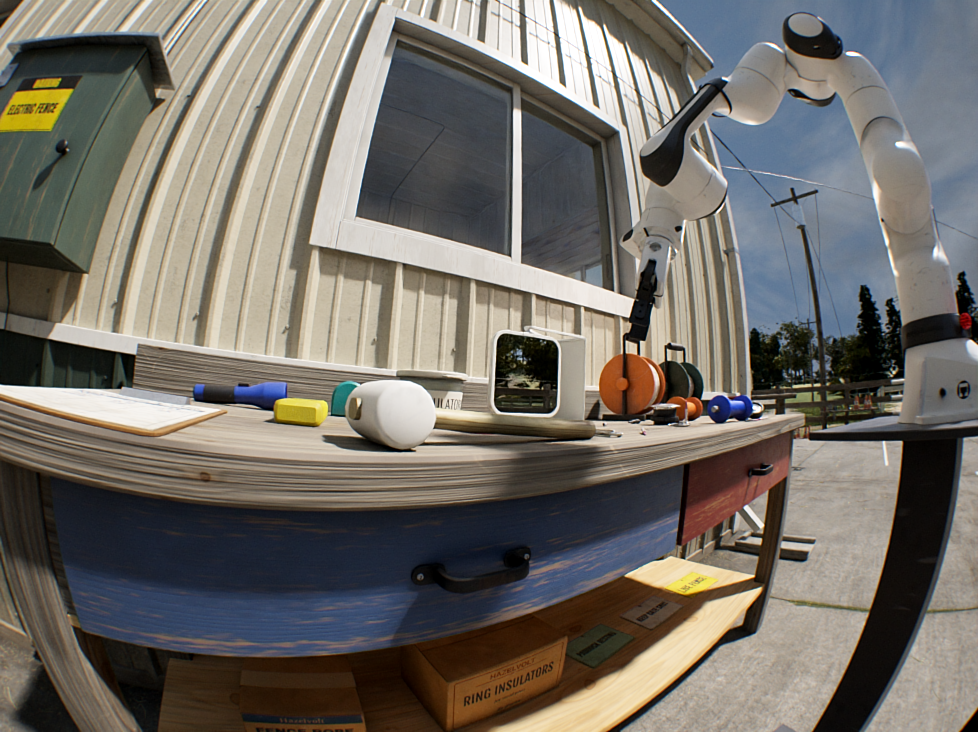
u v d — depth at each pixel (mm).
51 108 339
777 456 879
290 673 461
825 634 658
